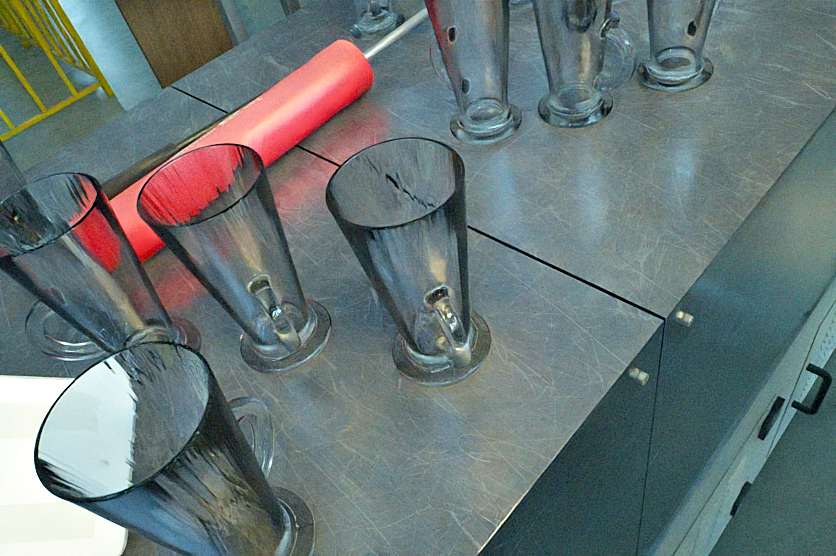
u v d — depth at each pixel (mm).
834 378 1750
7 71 4281
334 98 635
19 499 346
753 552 1492
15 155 3457
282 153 617
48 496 353
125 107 3612
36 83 4061
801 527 1510
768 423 1100
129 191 535
